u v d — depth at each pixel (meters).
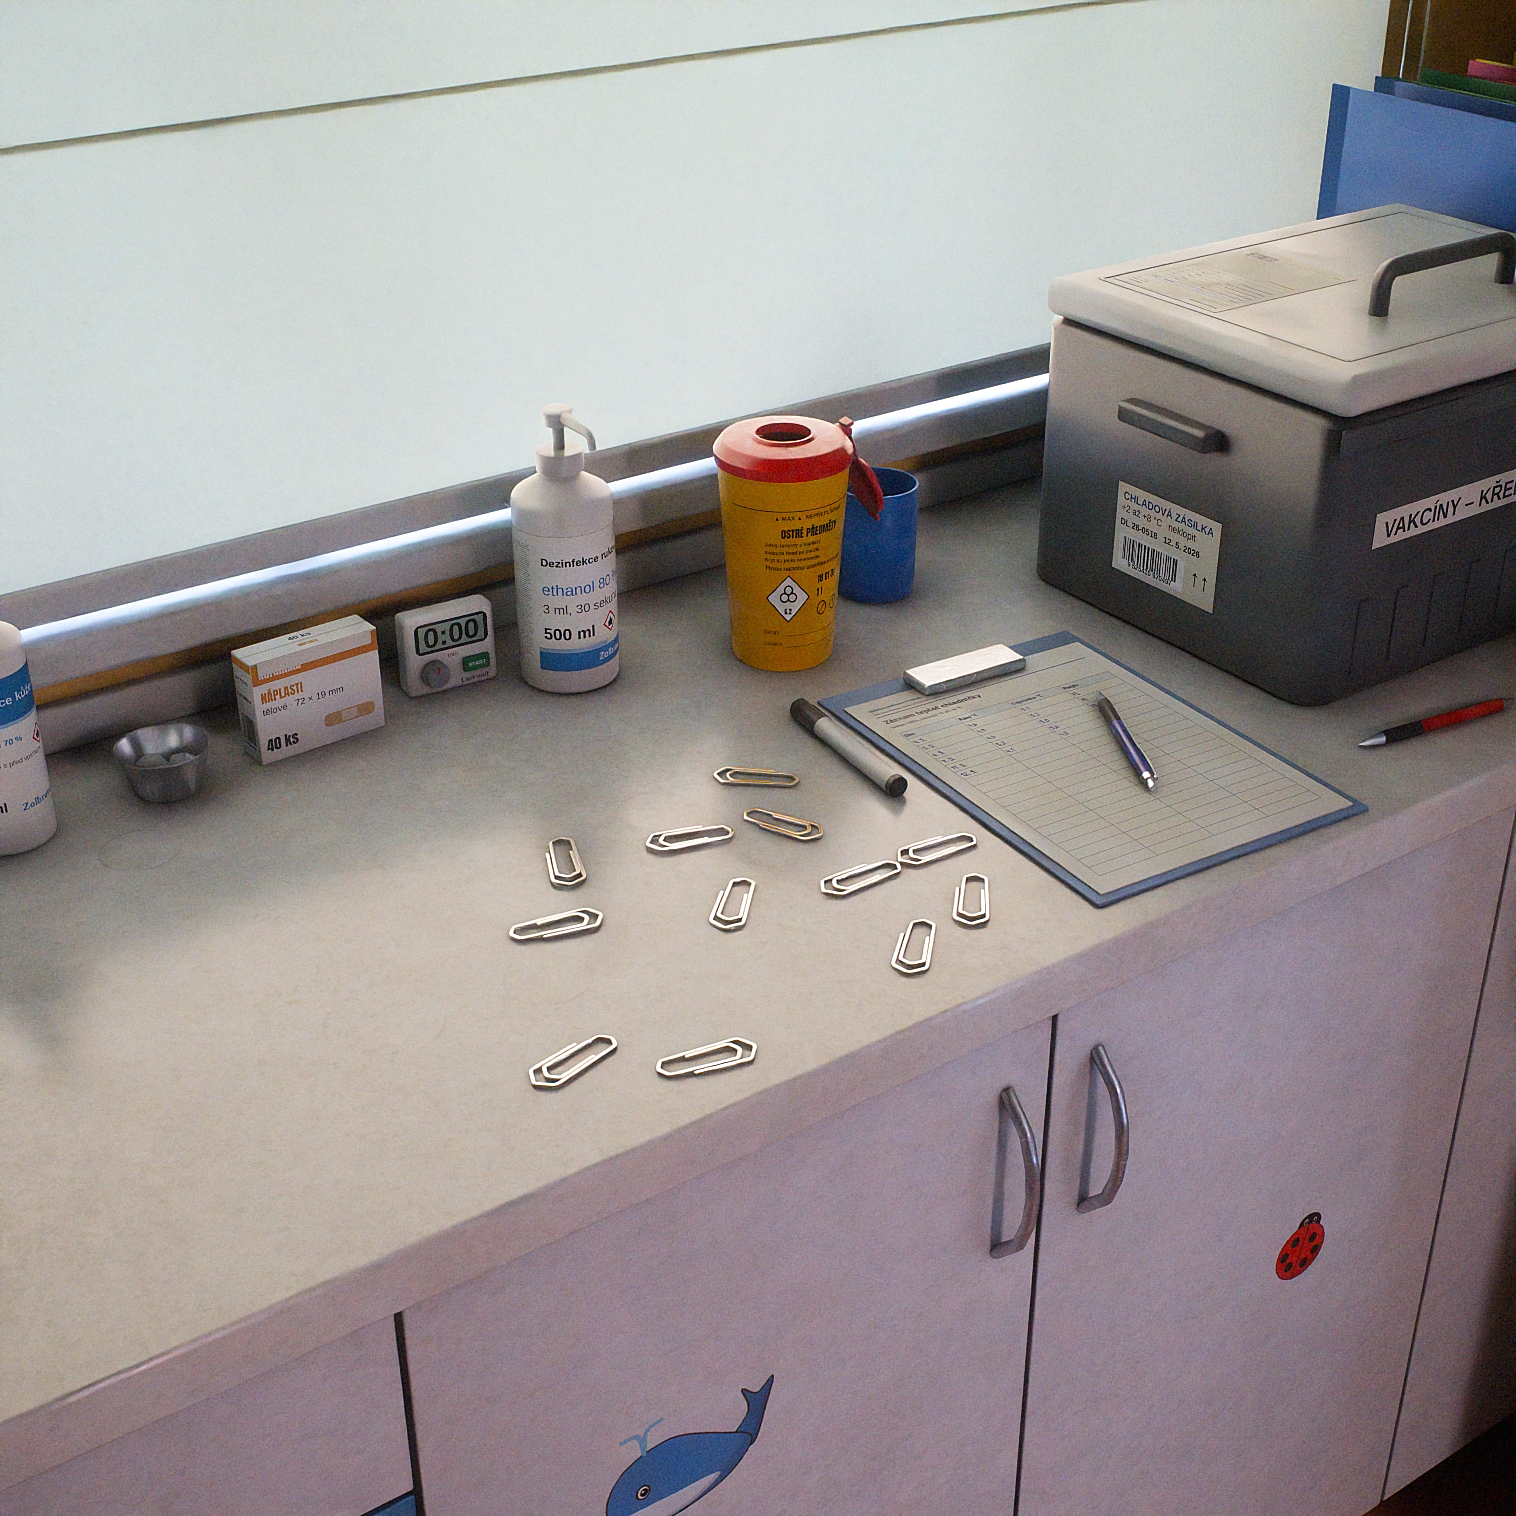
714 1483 1.271
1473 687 1.539
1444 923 1.512
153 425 1.398
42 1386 0.941
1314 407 1.429
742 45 1.547
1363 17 1.910
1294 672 1.501
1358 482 1.430
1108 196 1.815
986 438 1.870
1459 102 1.830
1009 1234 1.349
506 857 1.336
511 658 1.585
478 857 1.336
